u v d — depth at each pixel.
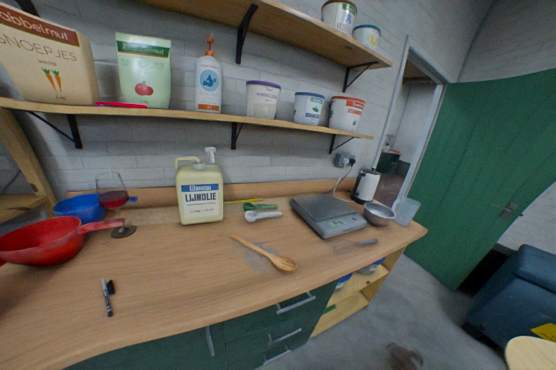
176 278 0.457
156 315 0.352
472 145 1.318
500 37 1.226
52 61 0.367
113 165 0.650
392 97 1.175
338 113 0.848
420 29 1.026
